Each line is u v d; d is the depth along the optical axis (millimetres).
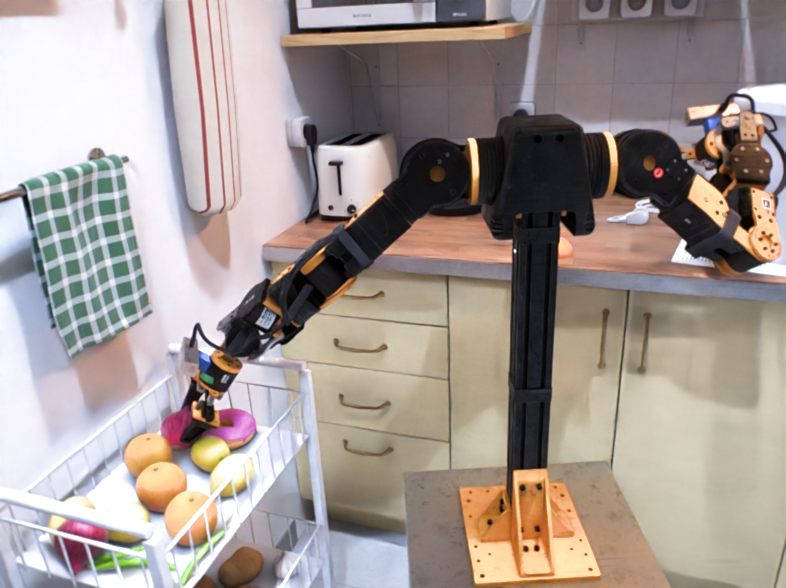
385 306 1568
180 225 1293
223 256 1443
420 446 1694
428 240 1558
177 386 1270
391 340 1599
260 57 1514
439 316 1531
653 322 1372
